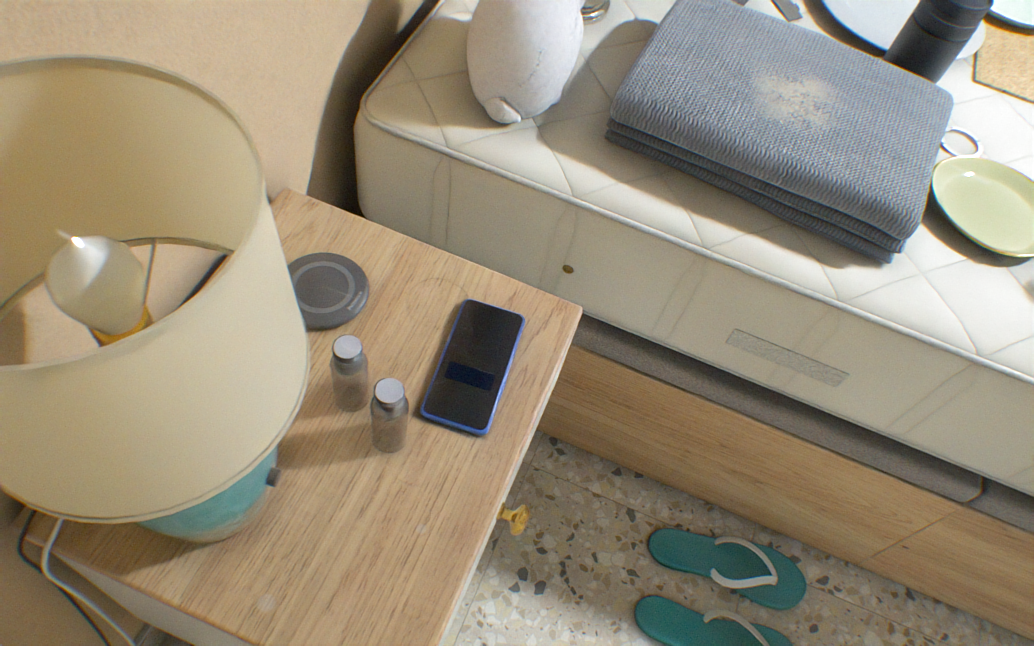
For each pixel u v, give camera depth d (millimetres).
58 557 781
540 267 1024
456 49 1018
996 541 1099
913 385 930
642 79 905
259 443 471
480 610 1195
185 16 640
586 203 915
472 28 891
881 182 861
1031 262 950
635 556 1274
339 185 1097
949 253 938
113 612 949
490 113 935
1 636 740
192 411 396
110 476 406
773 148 869
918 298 892
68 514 445
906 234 861
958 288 909
